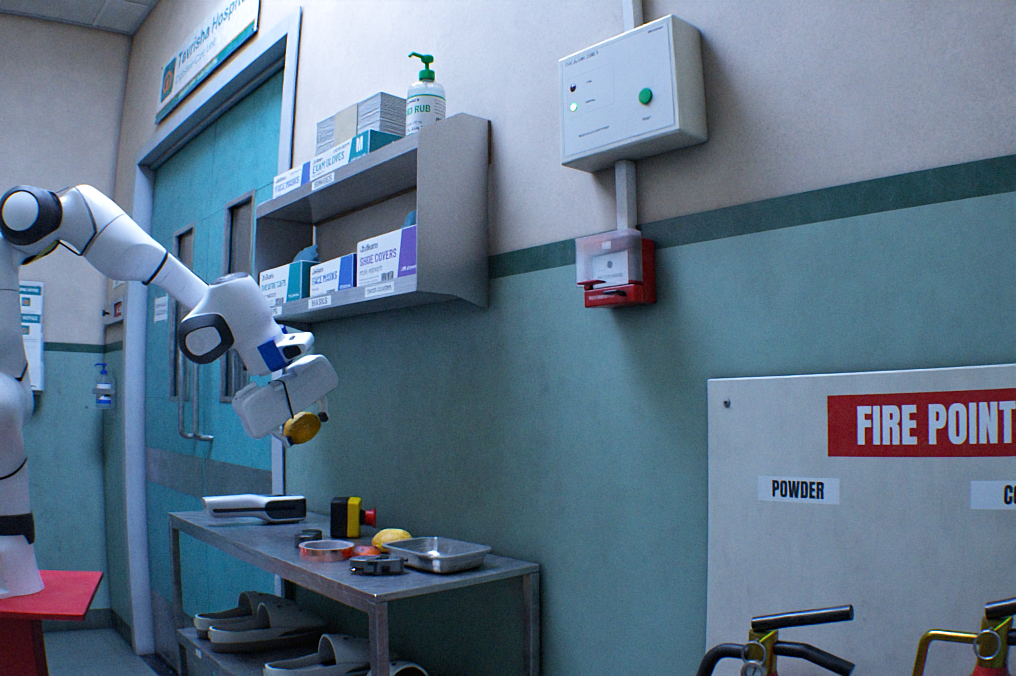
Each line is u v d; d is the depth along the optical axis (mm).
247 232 6080
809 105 913
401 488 1501
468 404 1363
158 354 2950
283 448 1881
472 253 1320
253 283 1339
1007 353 716
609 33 1169
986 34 735
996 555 694
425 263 1253
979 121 748
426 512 1438
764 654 769
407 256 1284
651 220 1094
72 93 3323
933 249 785
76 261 3324
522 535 1244
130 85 3435
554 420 1206
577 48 1219
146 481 3034
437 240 1272
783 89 941
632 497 1084
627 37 1054
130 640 3019
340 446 1681
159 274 1384
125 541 2999
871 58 848
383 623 1003
